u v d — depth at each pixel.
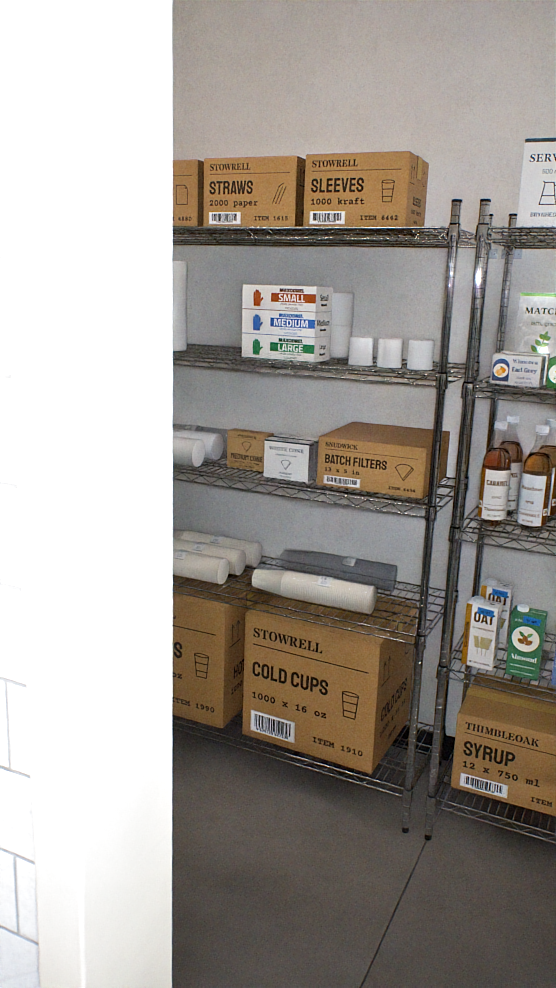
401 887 2.280
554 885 2.308
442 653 2.325
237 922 2.137
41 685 0.564
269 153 2.714
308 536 2.952
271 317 2.395
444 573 2.755
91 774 0.582
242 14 2.655
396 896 2.246
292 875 2.312
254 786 2.714
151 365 0.581
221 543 2.883
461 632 2.773
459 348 2.575
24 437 0.523
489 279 2.492
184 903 2.196
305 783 2.739
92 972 0.619
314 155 2.286
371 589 2.464
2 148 0.483
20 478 0.532
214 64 2.732
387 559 2.836
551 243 2.109
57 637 0.547
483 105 2.398
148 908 0.685
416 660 2.365
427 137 2.485
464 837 2.496
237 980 1.960
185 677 2.795
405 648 2.698
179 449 2.616
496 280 2.484
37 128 0.469
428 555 2.283
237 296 2.875
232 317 2.901
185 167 2.474
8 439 0.545
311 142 2.644
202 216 2.521
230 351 2.734
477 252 2.055
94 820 0.593
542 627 2.230
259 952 2.044
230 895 2.229
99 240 0.511
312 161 2.291
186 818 2.541
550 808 2.373
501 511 2.228
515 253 2.440
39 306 0.495
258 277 2.825
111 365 0.539
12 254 0.496
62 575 0.534
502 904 2.230
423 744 2.729
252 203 2.399
